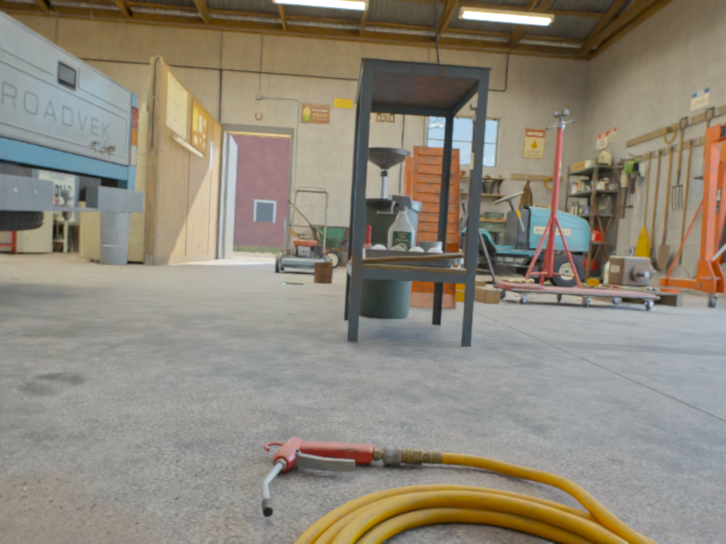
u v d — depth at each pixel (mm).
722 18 5721
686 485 694
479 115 1630
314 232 8013
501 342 1791
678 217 6268
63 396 921
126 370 1125
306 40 8455
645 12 7504
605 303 3862
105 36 8280
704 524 591
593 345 1841
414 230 2264
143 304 2260
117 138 2813
